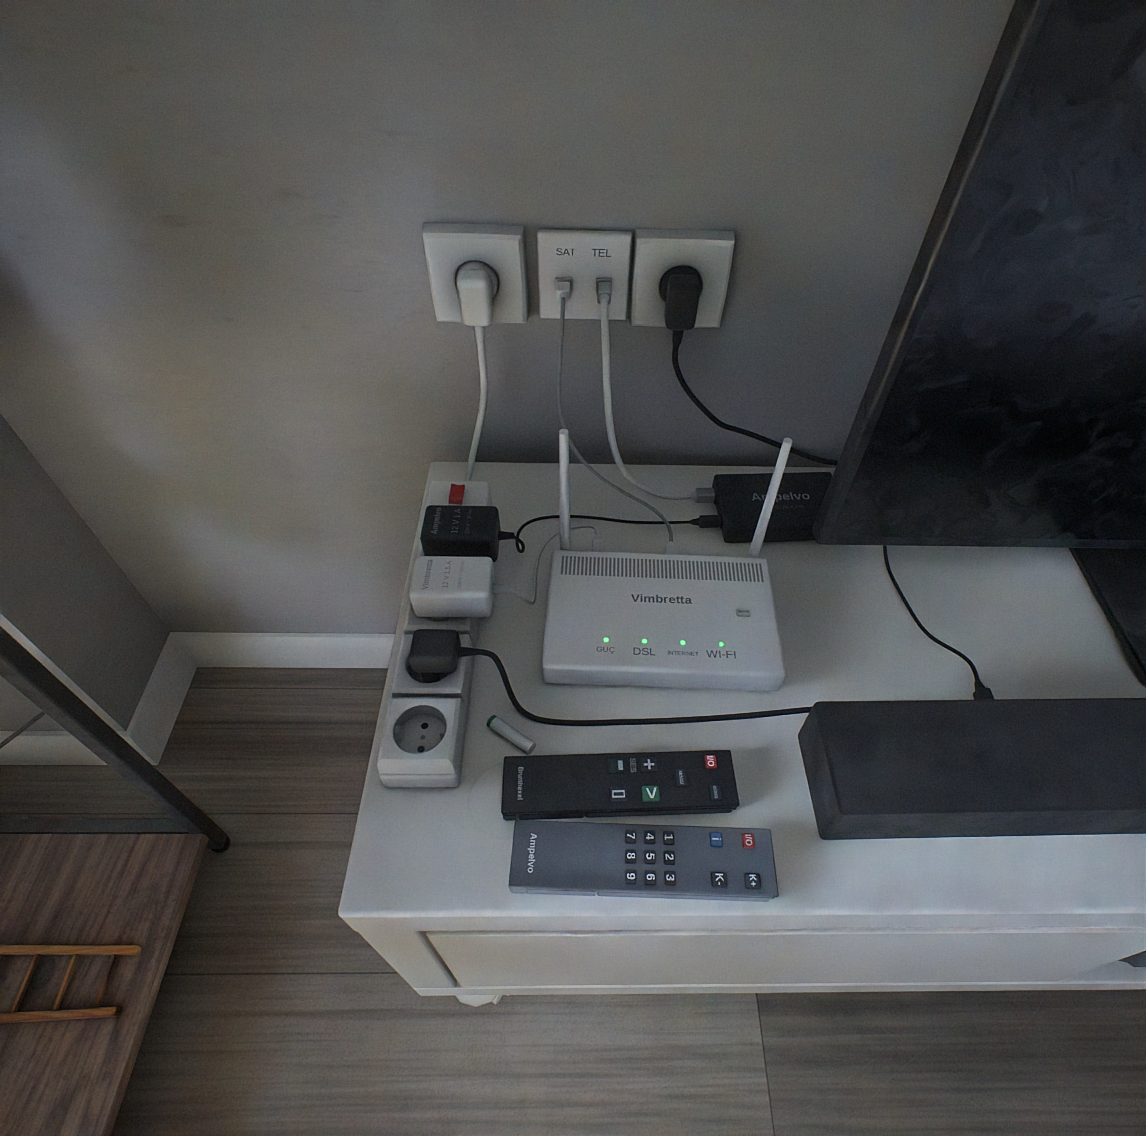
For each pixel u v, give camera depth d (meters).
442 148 0.562
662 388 0.741
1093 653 0.642
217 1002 0.841
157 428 0.774
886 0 0.493
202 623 1.057
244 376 0.723
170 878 0.856
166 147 0.559
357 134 0.553
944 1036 0.843
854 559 0.703
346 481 0.838
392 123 0.548
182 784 1.004
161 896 0.843
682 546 0.706
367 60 0.516
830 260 0.636
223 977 0.857
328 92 0.531
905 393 0.526
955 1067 0.824
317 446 0.796
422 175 0.577
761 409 0.764
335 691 1.103
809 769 0.545
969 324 0.482
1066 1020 0.857
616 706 0.593
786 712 0.590
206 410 0.756
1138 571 0.686
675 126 0.552
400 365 0.716
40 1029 0.757
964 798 0.491
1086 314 0.478
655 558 0.654
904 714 0.530
